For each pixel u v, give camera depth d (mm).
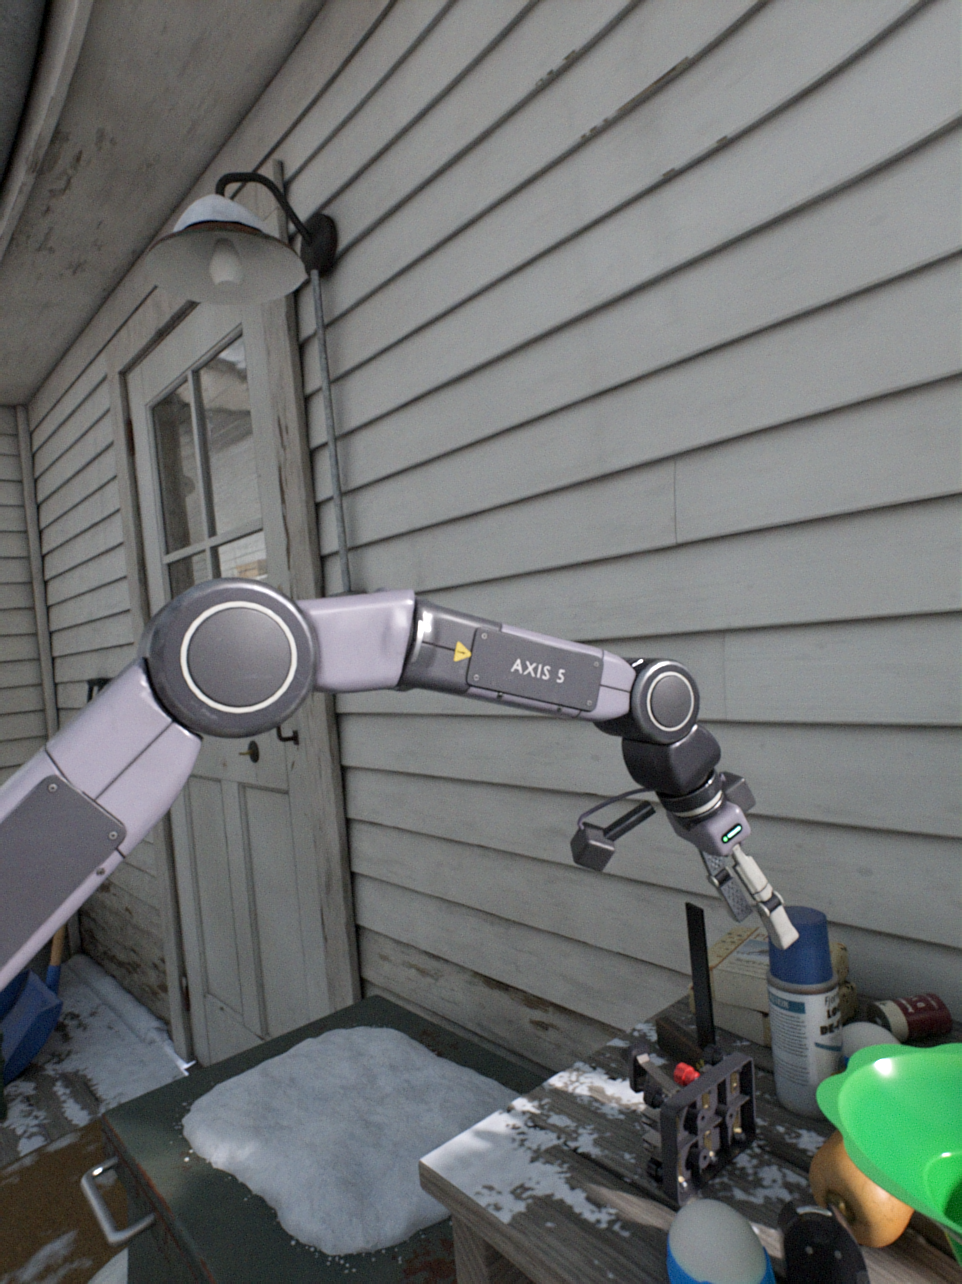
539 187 1053
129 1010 2634
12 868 343
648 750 542
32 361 2774
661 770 533
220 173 1735
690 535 907
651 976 1013
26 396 3110
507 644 469
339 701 1535
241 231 1212
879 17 730
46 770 352
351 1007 1287
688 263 894
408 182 1247
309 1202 805
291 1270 753
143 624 2285
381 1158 852
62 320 2478
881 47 738
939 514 721
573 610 1055
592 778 1051
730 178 843
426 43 1204
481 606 1201
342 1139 875
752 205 822
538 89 1040
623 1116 622
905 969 770
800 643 828
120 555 2475
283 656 391
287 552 1597
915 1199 348
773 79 799
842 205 764
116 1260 1243
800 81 778
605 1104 641
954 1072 442
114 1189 1775
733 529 866
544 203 1043
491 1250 561
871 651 772
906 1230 501
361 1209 795
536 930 1173
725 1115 556
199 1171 906
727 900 612
